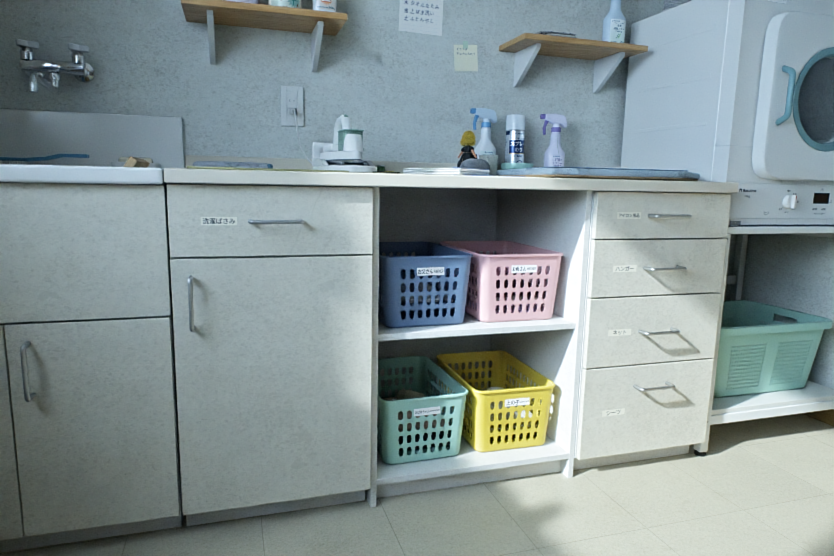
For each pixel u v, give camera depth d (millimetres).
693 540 1381
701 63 1772
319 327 1356
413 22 1879
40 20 1581
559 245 1671
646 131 2014
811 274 2136
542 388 1642
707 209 1634
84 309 1204
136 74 1670
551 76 2054
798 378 2001
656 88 1960
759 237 2343
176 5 1672
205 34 1707
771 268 2295
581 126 2121
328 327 1363
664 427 1715
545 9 2007
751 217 1741
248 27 1738
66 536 1321
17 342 1177
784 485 1647
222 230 1258
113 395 1248
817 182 1802
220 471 1341
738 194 1713
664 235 1605
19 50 1578
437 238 2014
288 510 1468
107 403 1247
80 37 1615
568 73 2072
